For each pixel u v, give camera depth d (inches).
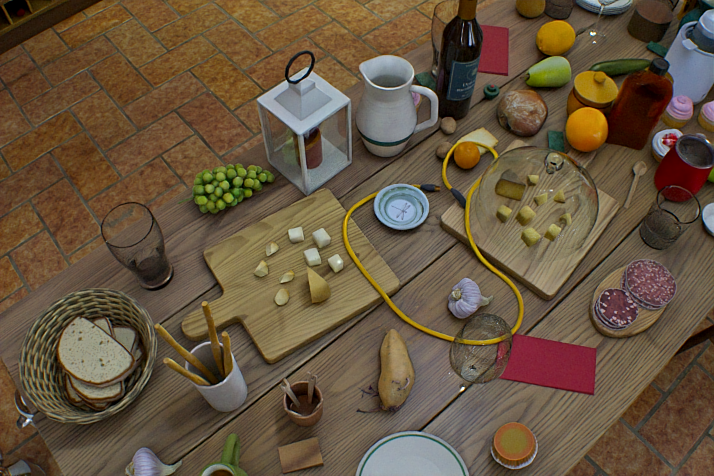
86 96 91.30
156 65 94.55
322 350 38.48
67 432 35.19
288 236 41.53
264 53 95.56
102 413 32.92
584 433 35.18
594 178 45.16
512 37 53.48
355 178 45.15
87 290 37.01
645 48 53.07
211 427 35.54
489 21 54.63
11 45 97.42
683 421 64.56
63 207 80.22
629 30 54.08
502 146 46.75
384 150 44.85
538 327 38.87
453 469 33.85
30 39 99.03
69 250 76.64
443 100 46.41
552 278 39.76
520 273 39.97
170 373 37.31
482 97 49.49
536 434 35.23
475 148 44.19
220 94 90.87
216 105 89.68
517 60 51.88
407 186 43.67
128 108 89.67
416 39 97.26
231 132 86.84
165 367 37.51
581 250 40.87
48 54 96.76
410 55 52.11
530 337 38.43
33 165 84.17
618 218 43.26
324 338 38.59
